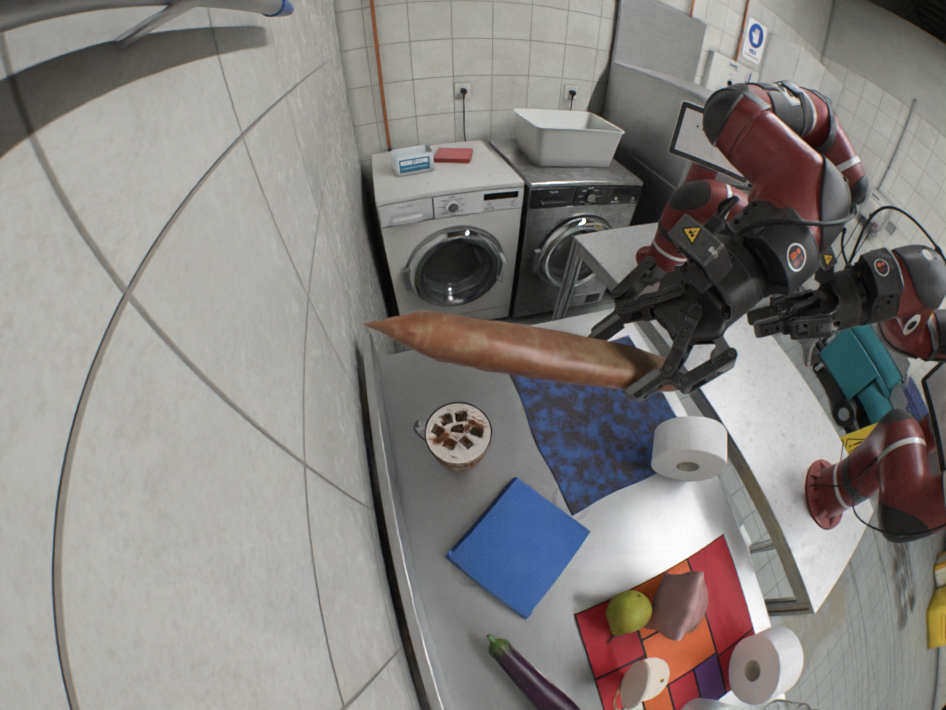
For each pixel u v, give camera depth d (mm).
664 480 509
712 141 254
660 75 1142
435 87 1321
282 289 283
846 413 1264
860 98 791
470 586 430
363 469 455
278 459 206
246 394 184
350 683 165
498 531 463
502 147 1482
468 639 379
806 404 667
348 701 147
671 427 467
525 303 1825
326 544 241
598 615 386
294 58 352
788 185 185
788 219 167
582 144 1248
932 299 114
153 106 91
